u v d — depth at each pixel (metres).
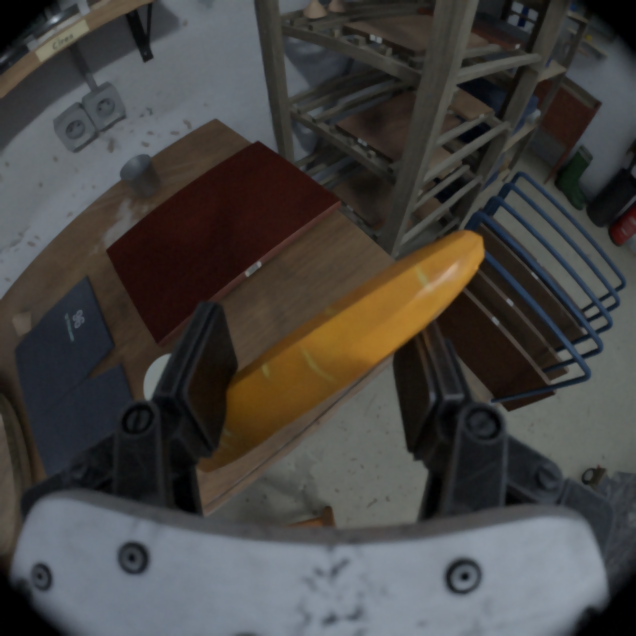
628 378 1.187
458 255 0.070
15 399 0.398
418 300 0.073
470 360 1.106
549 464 0.051
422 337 0.080
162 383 0.068
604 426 1.111
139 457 0.054
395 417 1.206
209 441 0.080
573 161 1.415
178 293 0.404
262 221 0.442
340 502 1.089
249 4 0.428
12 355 0.430
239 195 0.462
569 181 1.539
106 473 0.054
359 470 1.134
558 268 1.439
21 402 0.397
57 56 0.263
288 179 0.471
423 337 0.079
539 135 1.681
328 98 0.709
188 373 0.072
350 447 1.169
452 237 0.073
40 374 0.411
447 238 0.074
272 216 0.445
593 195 1.585
